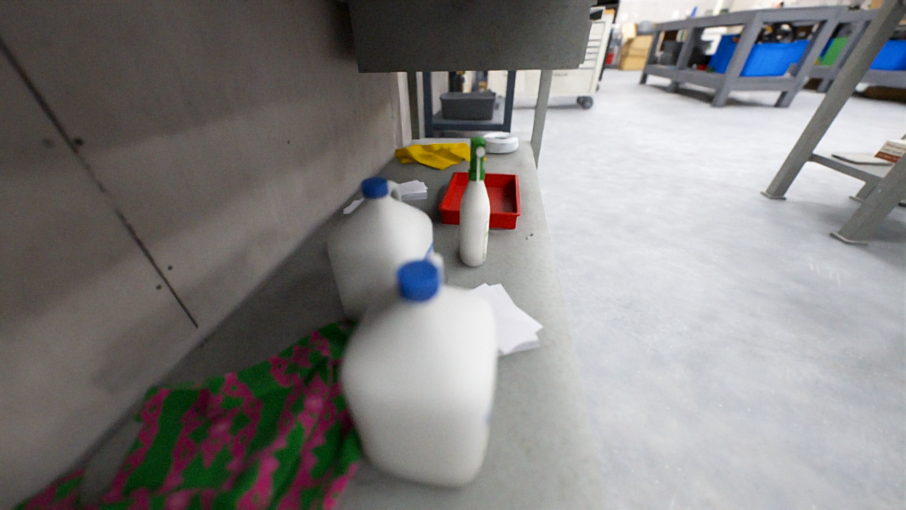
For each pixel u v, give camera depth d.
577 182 1.676
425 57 0.858
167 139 0.487
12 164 0.334
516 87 3.419
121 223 0.437
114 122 0.418
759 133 2.410
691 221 1.285
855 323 0.811
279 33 0.703
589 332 0.811
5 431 0.346
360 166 1.176
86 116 0.390
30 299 0.356
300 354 0.490
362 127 1.164
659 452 0.571
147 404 0.418
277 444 0.356
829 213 1.310
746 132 2.446
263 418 0.407
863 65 1.137
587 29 0.765
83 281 0.401
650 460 0.561
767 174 1.696
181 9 0.490
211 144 0.562
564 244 1.166
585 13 0.738
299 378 0.443
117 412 0.452
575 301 0.909
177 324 0.529
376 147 1.312
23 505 0.328
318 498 0.325
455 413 0.249
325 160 0.935
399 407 0.256
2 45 0.322
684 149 2.118
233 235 0.627
